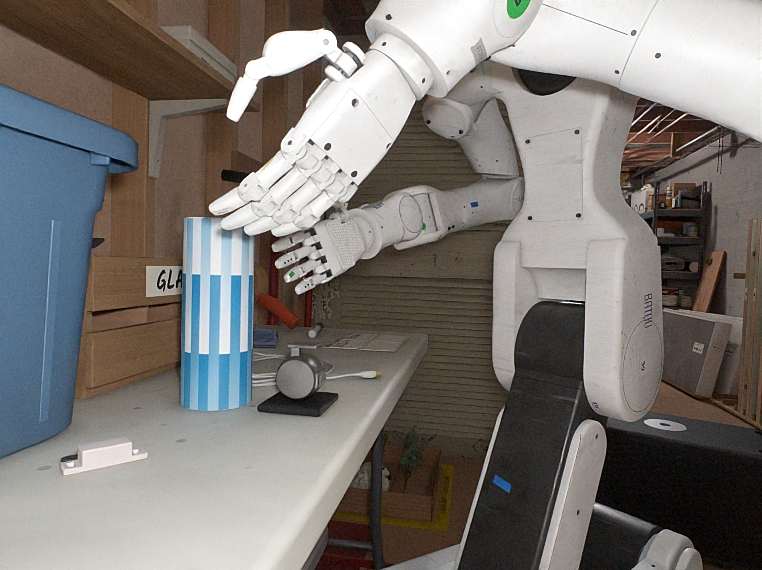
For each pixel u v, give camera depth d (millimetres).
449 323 2352
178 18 1372
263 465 394
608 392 647
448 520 1790
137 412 518
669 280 5733
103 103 1111
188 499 334
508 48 408
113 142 428
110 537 286
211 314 527
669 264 4959
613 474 1706
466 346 2338
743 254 4180
